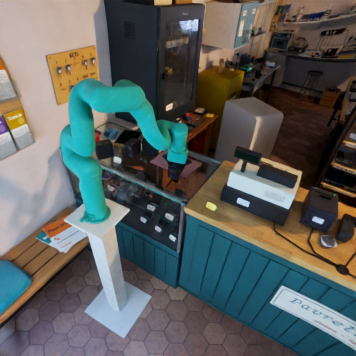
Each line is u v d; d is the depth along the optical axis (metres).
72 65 1.487
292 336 1.469
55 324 1.697
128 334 1.687
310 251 1.109
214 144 3.423
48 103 1.474
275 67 3.963
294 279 1.189
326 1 4.871
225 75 2.945
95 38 1.562
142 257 1.934
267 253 1.180
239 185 1.240
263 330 1.620
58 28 1.342
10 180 1.453
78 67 1.531
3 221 1.513
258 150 2.653
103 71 1.744
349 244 1.146
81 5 1.410
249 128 2.481
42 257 1.581
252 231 1.185
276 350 1.636
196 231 1.400
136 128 2.370
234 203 1.297
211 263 1.482
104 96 0.757
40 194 1.700
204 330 1.730
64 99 1.545
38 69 1.330
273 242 1.141
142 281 1.994
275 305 1.369
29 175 1.562
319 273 1.057
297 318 1.345
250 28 2.765
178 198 1.352
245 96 4.493
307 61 5.354
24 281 1.414
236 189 1.258
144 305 1.836
